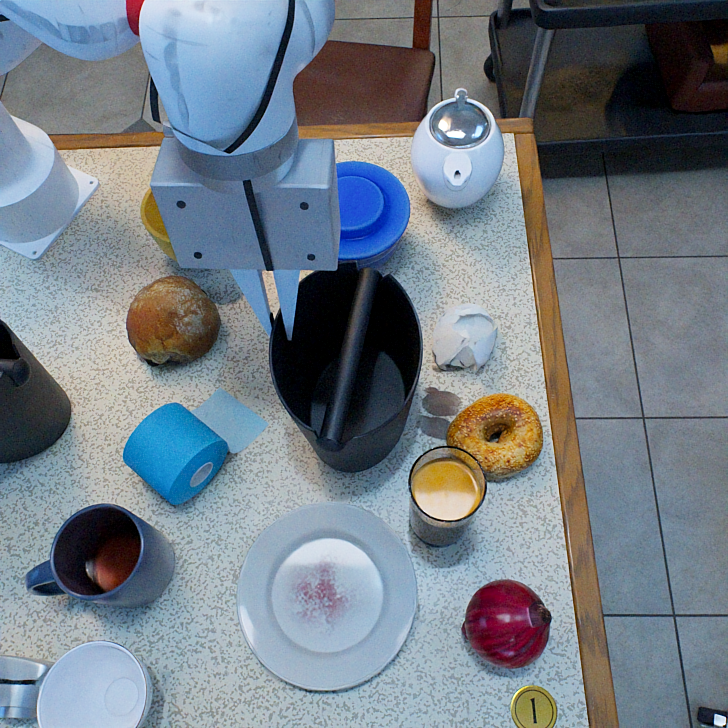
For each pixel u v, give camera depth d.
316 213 0.483
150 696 0.603
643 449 1.502
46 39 0.418
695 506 1.450
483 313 0.780
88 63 2.001
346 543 0.700
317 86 1.300
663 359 1.584
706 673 1.325
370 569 0.689
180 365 0.790
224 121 0.404
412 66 1.315
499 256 0.834
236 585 0.693
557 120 1.667
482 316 0.786
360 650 0.652
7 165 0.779
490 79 1.910
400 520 0.713
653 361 1.583
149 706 0.603
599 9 1.290
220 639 0.673
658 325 1.618
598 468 1.489
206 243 0.511
